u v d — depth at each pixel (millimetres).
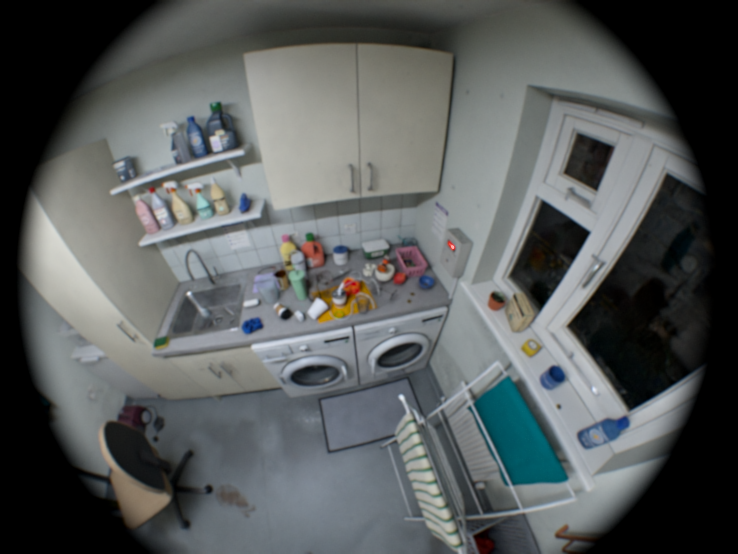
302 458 1427
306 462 1406
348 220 1581
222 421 1579
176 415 1553
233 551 869
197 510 1029
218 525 984
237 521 1033
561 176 671
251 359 1365
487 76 676
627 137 392
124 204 965
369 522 1105
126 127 777
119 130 767
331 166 1021
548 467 496
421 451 564
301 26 732
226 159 1000
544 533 591
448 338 1508
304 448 1483
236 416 1626
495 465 939
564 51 365
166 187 995
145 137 857
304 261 1490
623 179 437
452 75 863
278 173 978
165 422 1486
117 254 906
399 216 1657
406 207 1619
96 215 753
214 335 1184
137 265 1069
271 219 1428
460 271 1190
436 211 1375
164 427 1452
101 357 1092
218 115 852
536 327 908
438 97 891
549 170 715
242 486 1226
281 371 1436
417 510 1151
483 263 1076
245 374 1474
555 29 350
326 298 1396
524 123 630
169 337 1150
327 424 1623
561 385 721
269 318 1285
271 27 682
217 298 1530
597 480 429
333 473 1356
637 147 365
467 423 1214
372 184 1132
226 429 1534
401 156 1063
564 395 689
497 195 842
